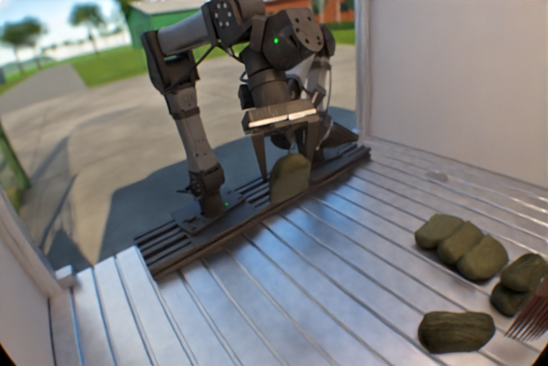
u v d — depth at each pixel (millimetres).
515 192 735
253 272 623
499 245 544
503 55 698
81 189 2668
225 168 2688
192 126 622
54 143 4197
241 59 446
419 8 834
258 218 767
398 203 772
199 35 451
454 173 863
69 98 8214
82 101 7269
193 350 475
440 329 421
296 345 466
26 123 6024
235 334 497
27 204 2525
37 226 2166
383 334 461
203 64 10473
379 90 1074
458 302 487
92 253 1812
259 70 404
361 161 994
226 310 544
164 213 2144
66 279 619
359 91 1111
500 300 446
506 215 663
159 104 5473
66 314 558
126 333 513
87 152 3594
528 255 481
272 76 396
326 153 972
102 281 640
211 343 485
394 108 1052
